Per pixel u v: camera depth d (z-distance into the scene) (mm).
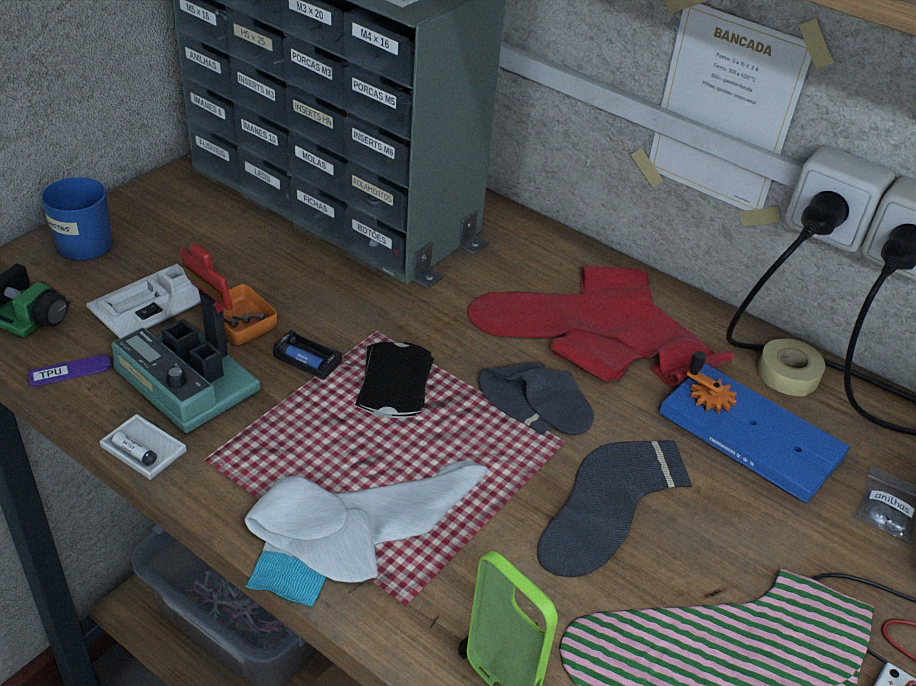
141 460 999
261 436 1045
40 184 1279
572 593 931
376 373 1112
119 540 1746
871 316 1154
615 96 1197
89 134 1304
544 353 1170
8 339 1127
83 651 1670
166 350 1067
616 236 1323
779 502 1028
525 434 1072
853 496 1041
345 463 1026
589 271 1269
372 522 970
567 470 1040
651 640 898
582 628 901
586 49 1209
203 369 1053
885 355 1168
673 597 935
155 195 1348
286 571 920
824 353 1203
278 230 1309
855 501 1036
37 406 1057
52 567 1510
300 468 1017
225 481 1000
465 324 1198
